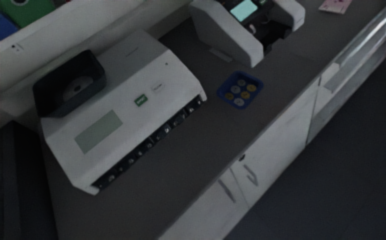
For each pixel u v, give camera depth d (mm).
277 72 702
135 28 876
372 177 1062
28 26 427
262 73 717
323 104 952
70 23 774
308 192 1095
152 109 599
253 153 689
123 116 589
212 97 709
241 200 872
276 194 1127
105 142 563
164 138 658
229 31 715
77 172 536
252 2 763
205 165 569
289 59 723
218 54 835
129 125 581
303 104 769
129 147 581
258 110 631
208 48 878
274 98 643
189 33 984
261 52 718
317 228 996
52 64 774
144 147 602
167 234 574
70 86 674
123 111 594
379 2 779
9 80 742
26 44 723
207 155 586
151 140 623
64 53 804
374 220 960
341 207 1020
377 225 947
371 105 1288
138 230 513
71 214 584
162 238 566
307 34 775
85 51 702
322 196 1068
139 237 502
